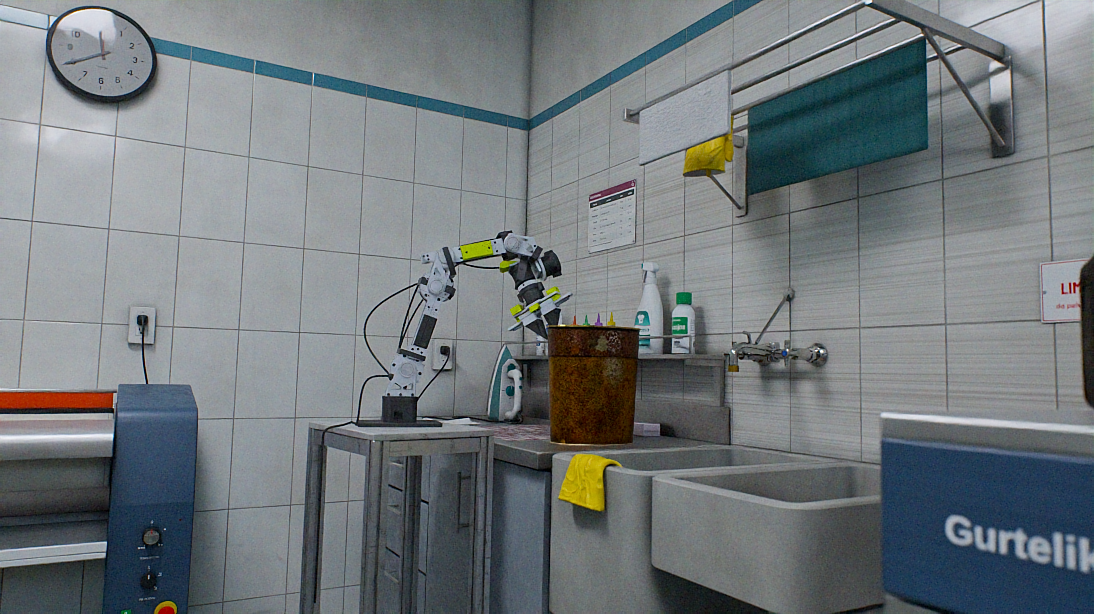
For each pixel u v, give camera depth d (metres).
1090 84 1.288
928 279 1.525
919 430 0.582
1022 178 1.377
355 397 2.677
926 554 0.570
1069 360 1.290
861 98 1.480
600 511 1.453
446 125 2.925
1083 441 0.483
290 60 2.632
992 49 1.397
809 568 1.055
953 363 1.469
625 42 2.533
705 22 2.180
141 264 2.357
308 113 2.654
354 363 2.684
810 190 1.805
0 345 2.160
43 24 2.262
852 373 1.669
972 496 0.543
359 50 2.763
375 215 2.756
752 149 1.732
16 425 1.807
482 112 3.010
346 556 2.626
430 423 1.864
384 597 2.605
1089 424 0.500
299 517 2.553
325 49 2.698
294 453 2.558
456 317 2.898
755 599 1.095
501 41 3.075
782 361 1.847
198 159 2.460
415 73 2.871
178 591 1.904
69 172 2.273
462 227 2.933
